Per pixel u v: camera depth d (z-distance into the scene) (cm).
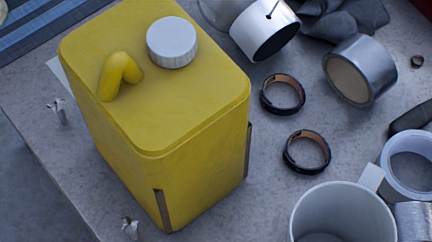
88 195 84.3
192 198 75.4
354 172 85.6
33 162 179.2
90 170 85.9
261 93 90.0
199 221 82.6
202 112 62.0
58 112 85.3
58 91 91.6
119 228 82.2
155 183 66.3
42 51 94.7
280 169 85.8
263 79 92.3
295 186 84.7
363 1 96.8
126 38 65.9
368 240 74.0
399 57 93.9
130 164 68.1
